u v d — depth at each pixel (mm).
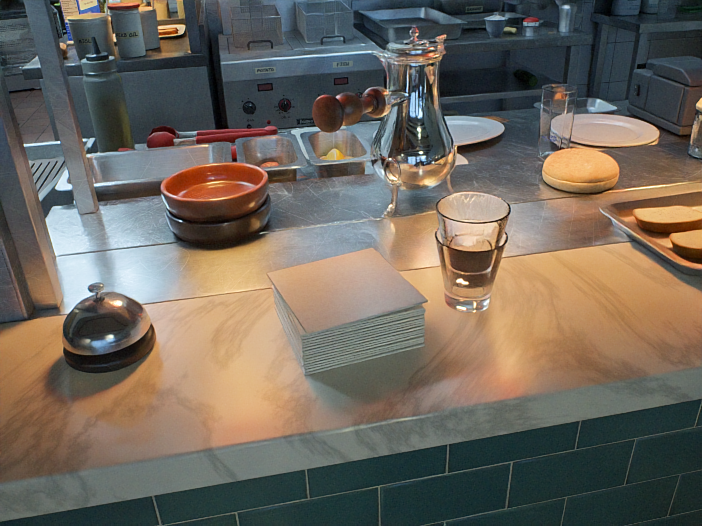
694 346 590
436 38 781
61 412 539
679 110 1245
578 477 977
